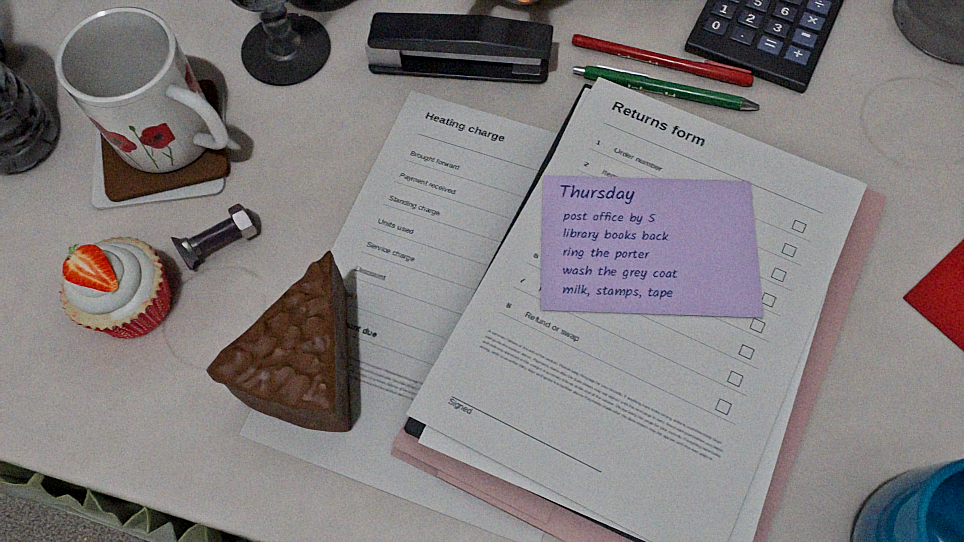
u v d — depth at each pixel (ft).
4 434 1.879
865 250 1.988
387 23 2.161
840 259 1.980
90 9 2.381
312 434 1.859
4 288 2.027
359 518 1.784
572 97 2.215
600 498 1.714
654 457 1.746
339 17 2.346
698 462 1.740
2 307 2.007
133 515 1.961
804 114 2.175
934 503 1.697
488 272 1.926
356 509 1.792
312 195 2.112
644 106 2.105
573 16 2.327
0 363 1.948
